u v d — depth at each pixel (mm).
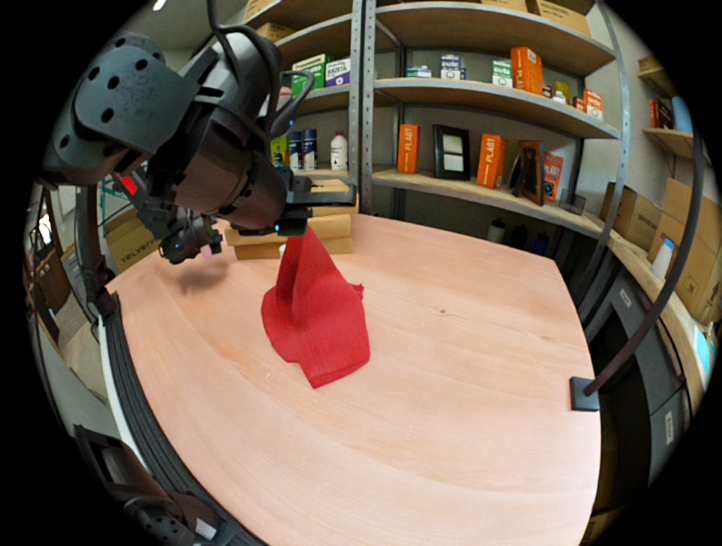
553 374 235
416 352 296
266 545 56
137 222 1269
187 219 292
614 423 378
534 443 156
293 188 181
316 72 637
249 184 116
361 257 520
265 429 185
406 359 286
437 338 317
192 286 398
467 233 1116
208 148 73
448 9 319
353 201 175
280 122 115
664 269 195
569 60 319
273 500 112
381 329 334
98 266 190
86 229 138
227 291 393
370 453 176
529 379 238
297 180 181
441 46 636
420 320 350
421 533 90
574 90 460
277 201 157
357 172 754
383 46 707
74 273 533
